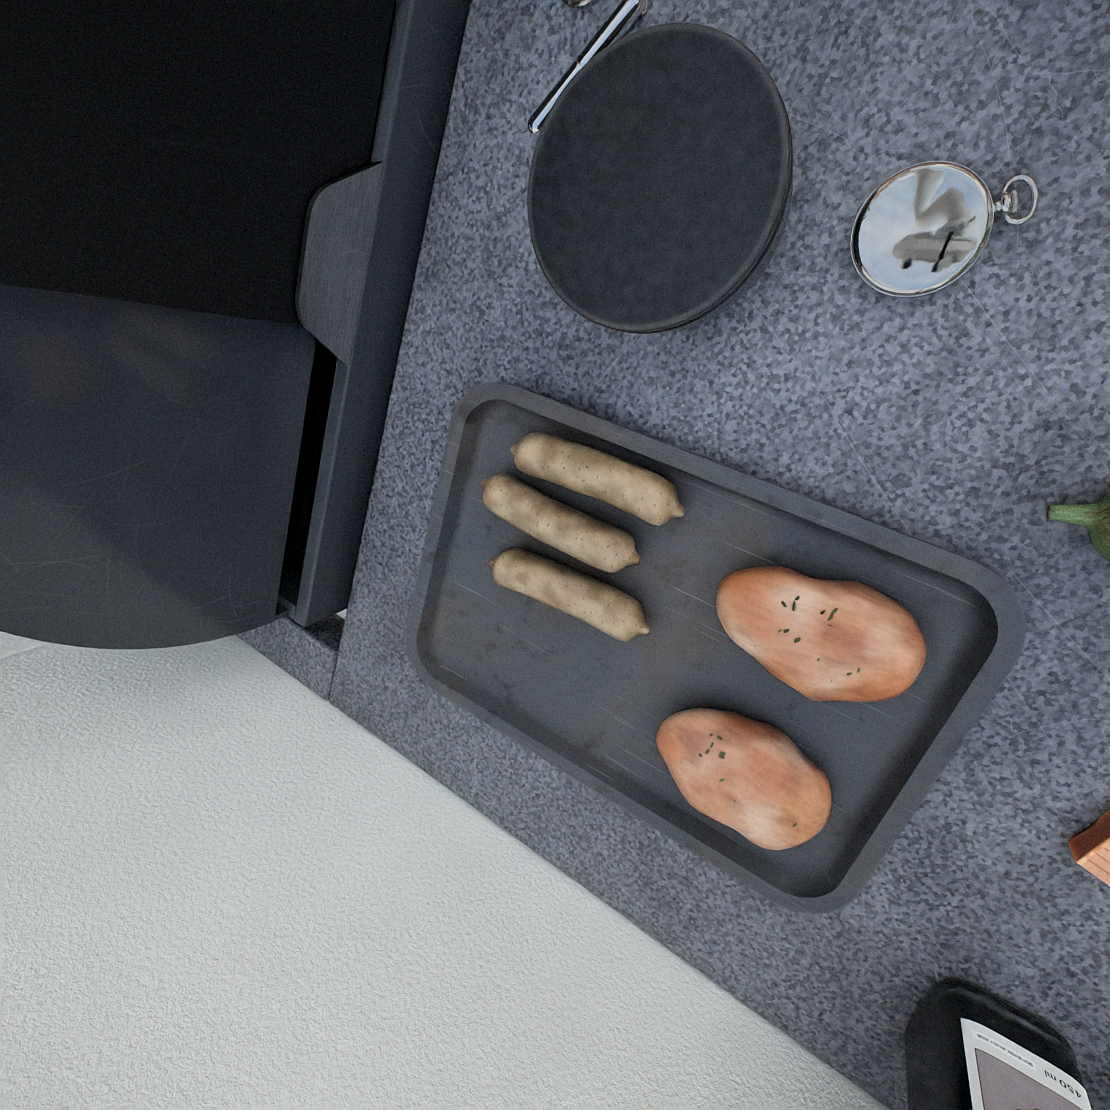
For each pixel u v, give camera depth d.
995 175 0.240
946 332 0.259
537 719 0.400
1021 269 0.243
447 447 0.368
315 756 0.455
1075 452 0.248
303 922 0.350
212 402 0.321
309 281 0.321
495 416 0.364
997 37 0.231
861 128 0.256
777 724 0.329
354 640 0.470
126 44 0.219
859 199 0.262
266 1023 0.303
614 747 0.381
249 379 0.334
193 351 0.300
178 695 0.466
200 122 0.250
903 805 0.293
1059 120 0.229
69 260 0.233
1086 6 0.219
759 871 0.340
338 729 0.485
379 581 0.444
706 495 0.319
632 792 0.368
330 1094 0.287
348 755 0.465
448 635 0.423
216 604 0.385
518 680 0.403
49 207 0.220
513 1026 0.335
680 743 0.323
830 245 0.271
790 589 0.285
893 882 0.322
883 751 0.307
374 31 0.297
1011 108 0.234
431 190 0.365
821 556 0.300
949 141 0.244
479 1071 0.312
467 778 0.448
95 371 0.267
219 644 0.528
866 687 0.277
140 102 0.230
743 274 0.229
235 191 0.274
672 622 0.344
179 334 0.291
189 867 0.357
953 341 0.258
